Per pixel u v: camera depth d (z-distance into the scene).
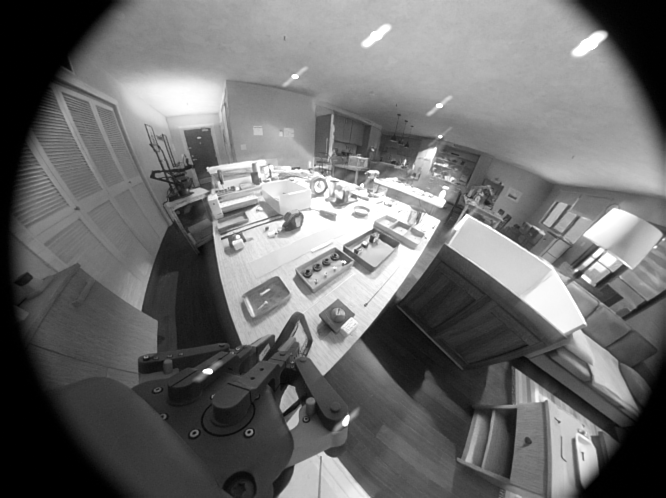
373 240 0.518
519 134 1.328
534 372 0.545
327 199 0.866
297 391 0.065
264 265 0.376
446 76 0.971
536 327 0.321
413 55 0.815
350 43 0.800
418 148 5.111
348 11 0.425
